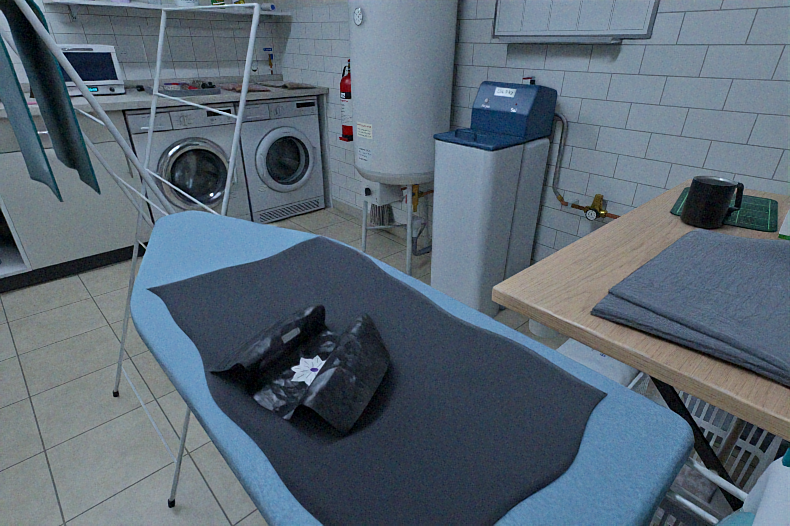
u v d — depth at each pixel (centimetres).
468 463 41.6
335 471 40.7
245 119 287.0
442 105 214.2
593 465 41.7
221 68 322.5
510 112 186.3
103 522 127.8
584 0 176.8
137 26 282.0
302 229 317.2
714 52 153.5
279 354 51.3
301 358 54.3
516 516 37.3
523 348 56.8
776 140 148.8
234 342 57.5
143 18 283.0
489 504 38.0
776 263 69.3
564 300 64.0
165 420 160.2
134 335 204.7
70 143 103.6
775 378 49.0
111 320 215.3
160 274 73.8
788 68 142.0
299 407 44.8
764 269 68.1
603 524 36.8
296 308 64.8
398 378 51.7
